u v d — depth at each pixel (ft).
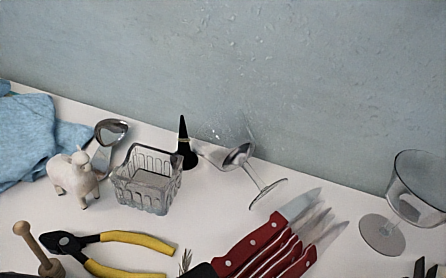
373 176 1.524
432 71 1.110
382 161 1.446
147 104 1.647
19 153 1.234
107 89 1.659
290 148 1.560
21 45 1.624
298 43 1.185
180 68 1.427
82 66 1.598
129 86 1.597
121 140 1.470
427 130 1.271
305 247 1.232
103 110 1.695
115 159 1.442
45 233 1.083
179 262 1.120
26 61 1.695
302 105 1.368
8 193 1.221
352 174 1.555
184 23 1.269
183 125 1.425
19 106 1.456
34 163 1.211
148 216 1.242
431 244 1.365
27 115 1.463
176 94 1.540
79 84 1.696
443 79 1.117
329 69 1.219
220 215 1.301
